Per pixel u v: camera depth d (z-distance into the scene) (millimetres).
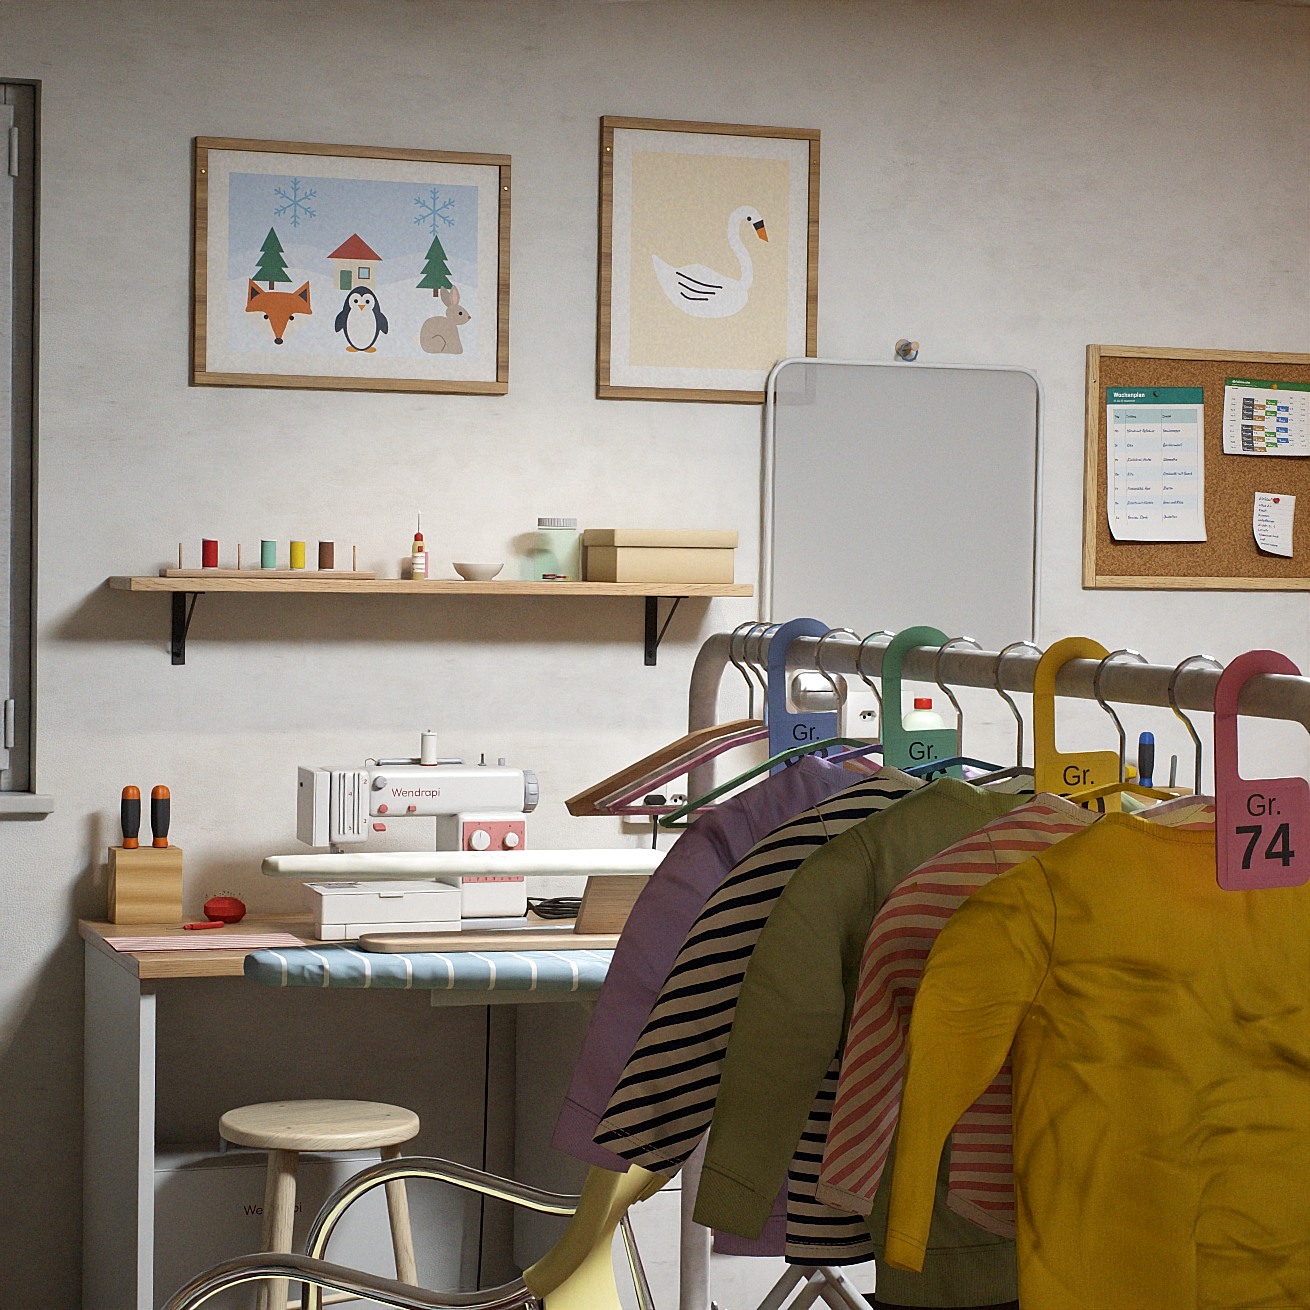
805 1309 3806
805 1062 1940
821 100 5654
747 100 5604
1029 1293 1759
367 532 5392
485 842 5083
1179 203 5915
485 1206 5514
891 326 5719
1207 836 1779
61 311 5196
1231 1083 1785
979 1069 1755
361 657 5397
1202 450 5939
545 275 5485
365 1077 5429
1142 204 5888
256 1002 5357
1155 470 5905
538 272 5481
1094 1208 1759
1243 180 5961
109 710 5250
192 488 5284
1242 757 6010
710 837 2157
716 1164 1917
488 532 5468
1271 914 1784
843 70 5666
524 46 5456
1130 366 5880
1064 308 5840
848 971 1973
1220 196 5945
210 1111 5336
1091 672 1893
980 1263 1964
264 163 5294
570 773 5538
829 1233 2046
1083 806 1940
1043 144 5811
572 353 5508
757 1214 1931
